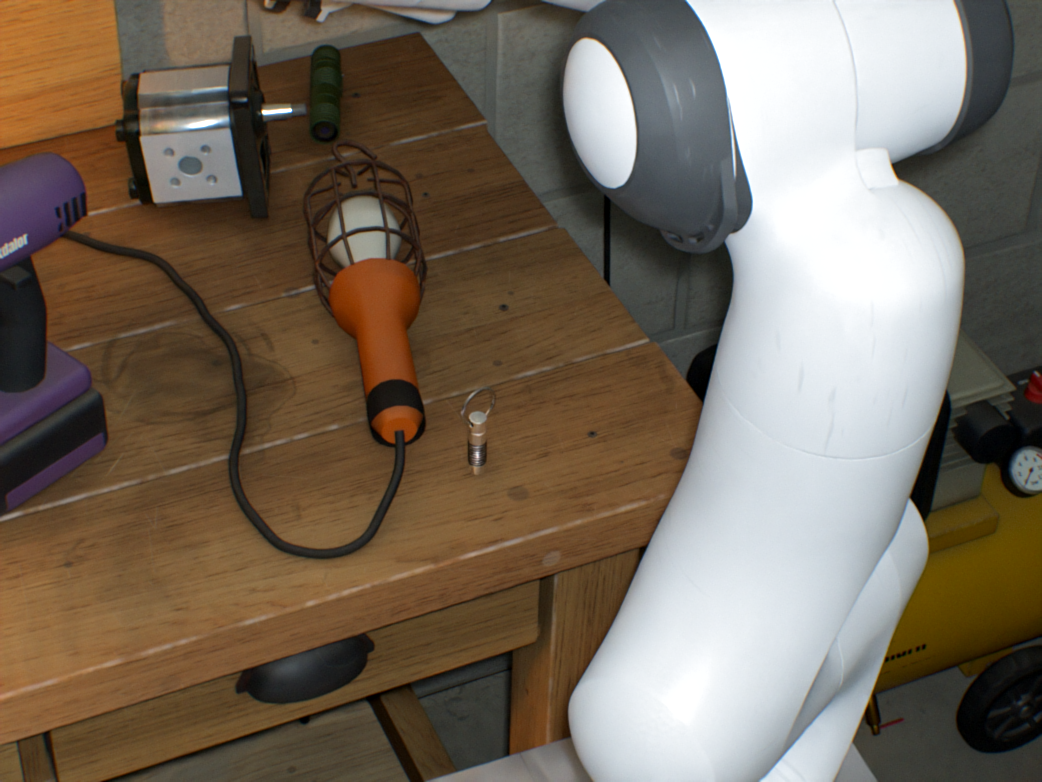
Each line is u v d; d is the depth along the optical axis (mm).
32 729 1406
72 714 1413
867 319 976
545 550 1512
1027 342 2641
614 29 965
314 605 1447
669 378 1625
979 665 2522
